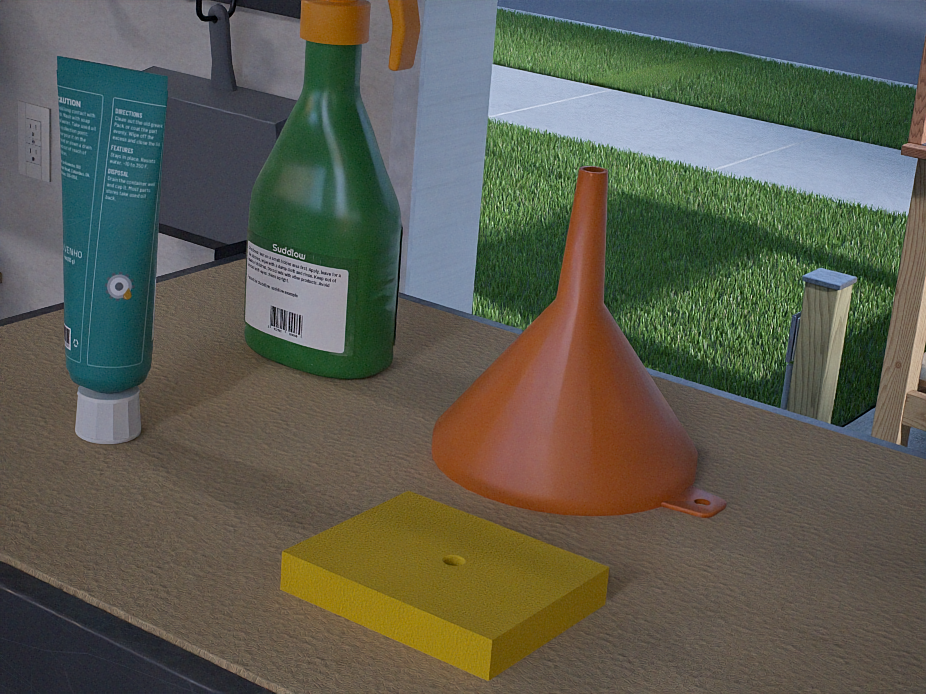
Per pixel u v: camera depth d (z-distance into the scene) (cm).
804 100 947.9
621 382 75.9
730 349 552.5
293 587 65.4
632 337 557.6
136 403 77.7
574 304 76.2
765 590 68.9
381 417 82.7
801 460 81.8
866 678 63.0
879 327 584.2
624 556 70.8
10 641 65.4
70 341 75.9
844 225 710.0
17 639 65.1
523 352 76.7
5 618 65.3
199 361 87.8
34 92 266.4
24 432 77.8
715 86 963.7
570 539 71.9
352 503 73.5
